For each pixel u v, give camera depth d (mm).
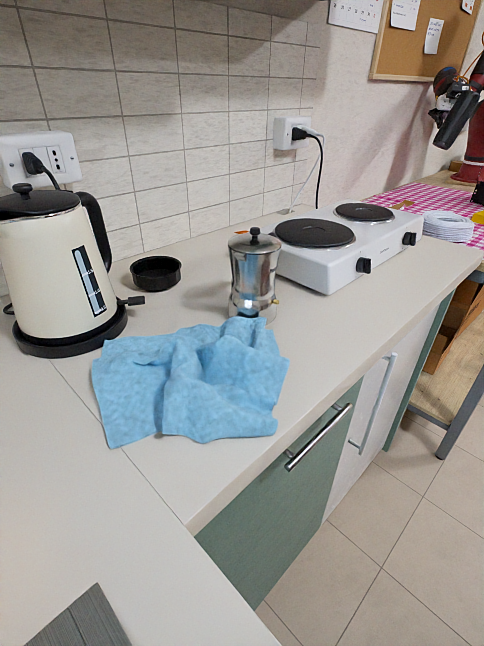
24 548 321
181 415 423
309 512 885
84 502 357
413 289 745
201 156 887
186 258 861
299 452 502
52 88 613
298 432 466
